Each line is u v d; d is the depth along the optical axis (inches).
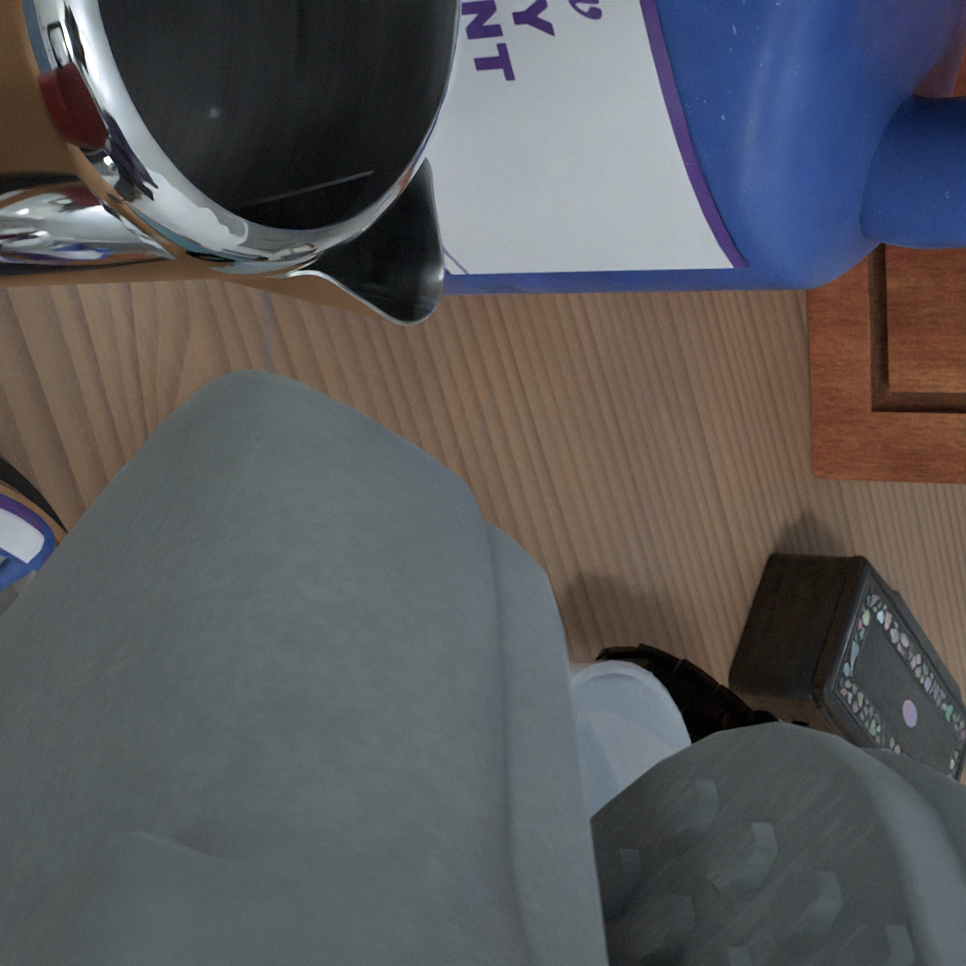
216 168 11.75
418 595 2.30
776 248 13.14
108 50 8.93
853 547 23.18
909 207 13.37
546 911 2.08
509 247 14.07
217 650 2.19
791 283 13.51
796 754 2.98
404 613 2.26
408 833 2.00
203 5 12.10
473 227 14.06
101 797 2.22
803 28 12.10
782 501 21.85
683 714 17.33
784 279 13.44
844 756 2.89
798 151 12.67
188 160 11.92
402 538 2.37
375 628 2.22
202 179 11.76
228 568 2.29
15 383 13.64
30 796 2.38
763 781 3.01
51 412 13.90
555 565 18.61
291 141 11.54
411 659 2.21
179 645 2.25
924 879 2.66
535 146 13.33
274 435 2.46
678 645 20.30
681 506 20.26
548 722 2.34
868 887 2.70
